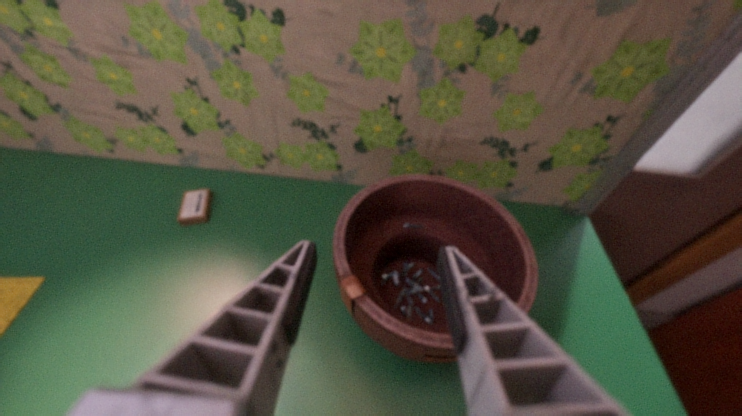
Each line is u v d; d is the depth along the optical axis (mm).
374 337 405
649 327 1358
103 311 555
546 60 520
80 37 593
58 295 573
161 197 753
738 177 772
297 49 559
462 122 630
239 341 78
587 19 469
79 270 610
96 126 767
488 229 510
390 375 497
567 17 470
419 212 584
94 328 534
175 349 62
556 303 592
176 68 618
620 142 619
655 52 491
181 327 540
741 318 1031
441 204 558
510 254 461
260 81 617
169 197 754
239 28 543
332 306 575
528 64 529
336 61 566
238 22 536
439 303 569
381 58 552
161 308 562
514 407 70
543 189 740
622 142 619
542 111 590
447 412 465
